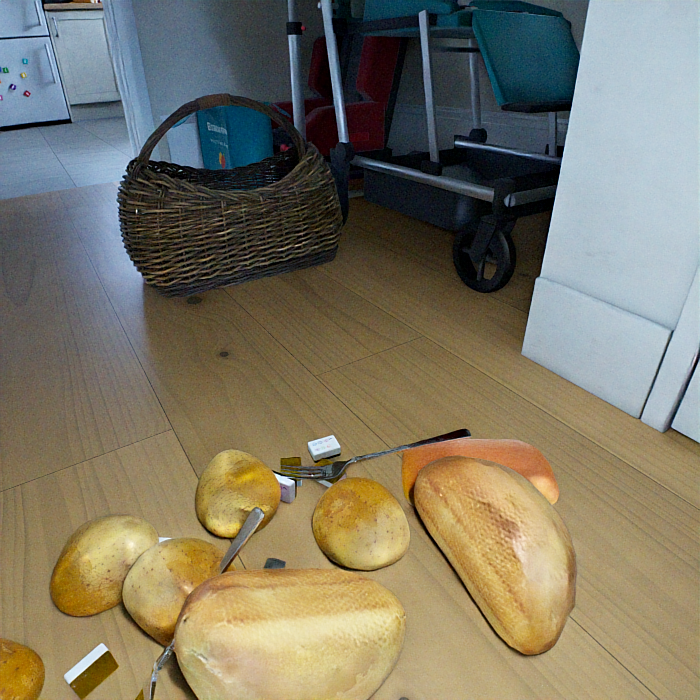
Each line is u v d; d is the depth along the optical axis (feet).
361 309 2.665
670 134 1.447
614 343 1.804
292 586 0.981
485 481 1.130
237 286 2.968
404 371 2.135
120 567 1.115
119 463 1.668
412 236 3.737
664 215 1.540
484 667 1.077
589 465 1.620
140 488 1.568
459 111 5.557
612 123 1.589
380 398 1.969
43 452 1.717
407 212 3.297
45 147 8.993
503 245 2.545
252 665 0.806
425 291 2.855
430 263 3.241
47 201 5.083
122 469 1.643
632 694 1.010
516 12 2.717
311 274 3.110
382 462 1.657
